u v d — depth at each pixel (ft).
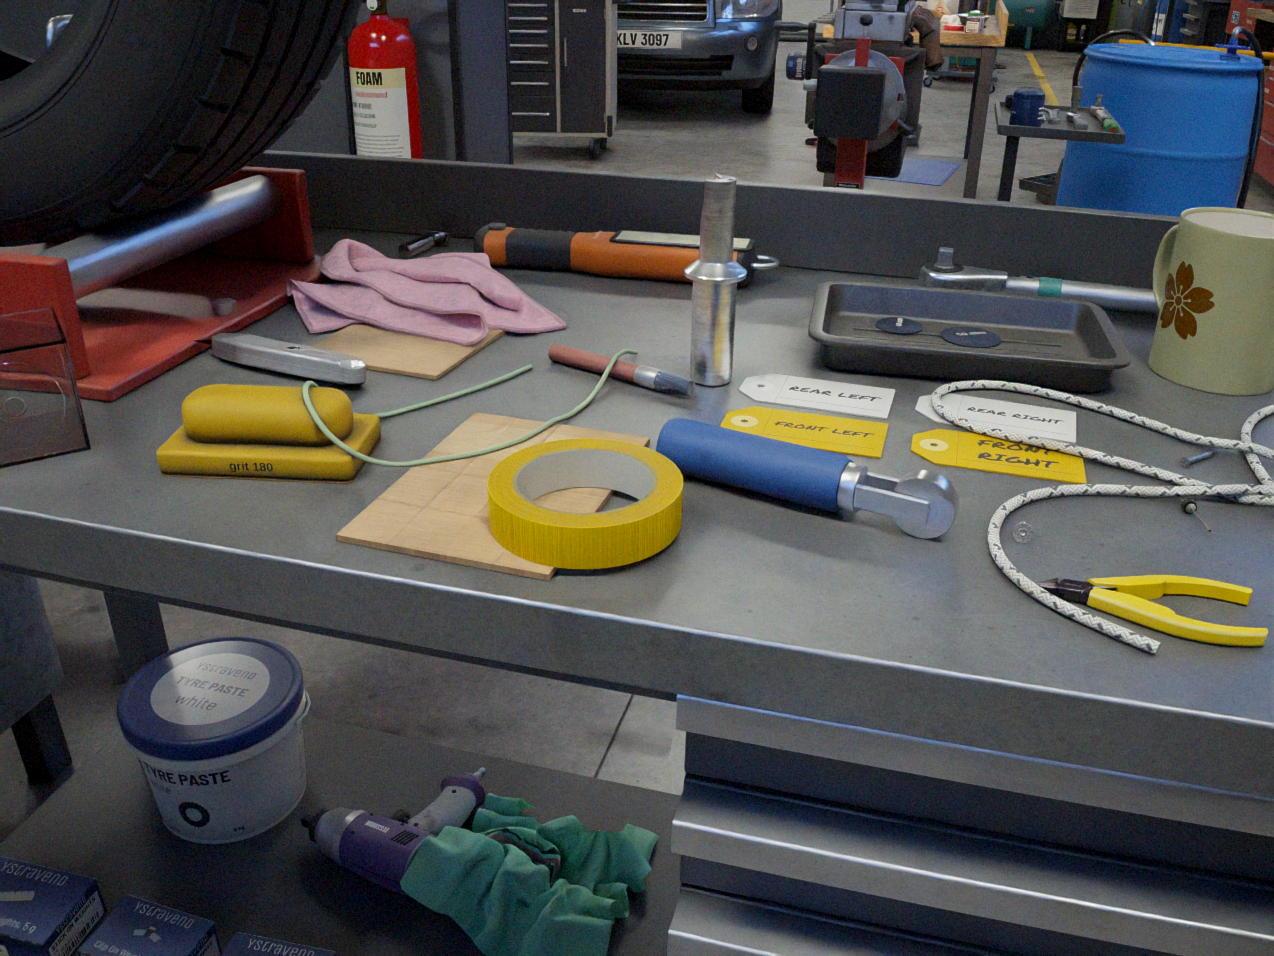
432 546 1.924
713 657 1.746
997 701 1.639
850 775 1.962
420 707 6.014
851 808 2.007
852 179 8.890
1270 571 1.910
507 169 3.700
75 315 2.488
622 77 23.329
